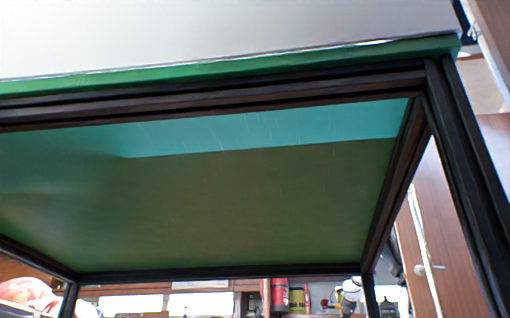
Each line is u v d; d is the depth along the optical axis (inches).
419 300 66.22
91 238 40.93
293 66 19.43
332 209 34.19
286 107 20.00
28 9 25.21
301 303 118.60
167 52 20.96
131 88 20.78
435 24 18.96
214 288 123.92
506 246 13.84
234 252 44.72
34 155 26.95
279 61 19.62
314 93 19.07
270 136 24.66
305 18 20.72
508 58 32.04
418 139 22.94
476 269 14.36
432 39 18.78
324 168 28.07
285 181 29.84
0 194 32.16
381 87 18.69
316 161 27.24
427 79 18.14
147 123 23.64
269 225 37.60
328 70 19.30
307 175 28.99
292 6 21.43
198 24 21.86
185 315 118.01
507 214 14.13
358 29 19.62
